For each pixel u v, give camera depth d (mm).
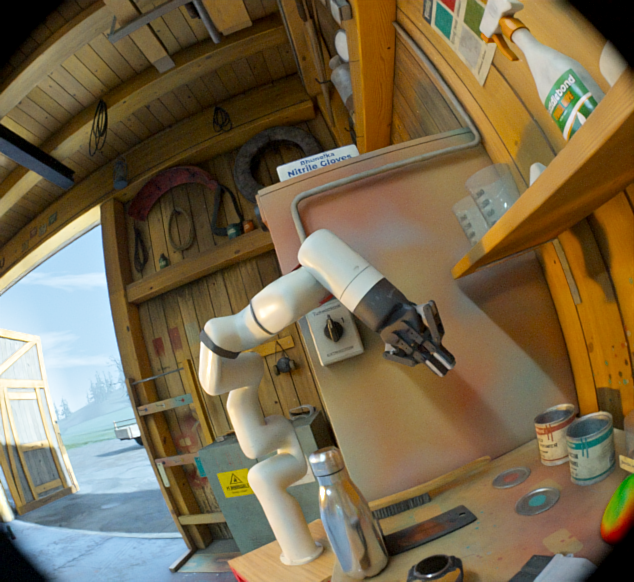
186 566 1849
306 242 558
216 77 2558
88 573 1614
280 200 814
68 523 2855
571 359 657
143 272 2743
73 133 2154
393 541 483
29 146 1948
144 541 2385
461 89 729
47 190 2867
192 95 2664
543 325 687
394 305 514
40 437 4365
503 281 715
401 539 481
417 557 411
